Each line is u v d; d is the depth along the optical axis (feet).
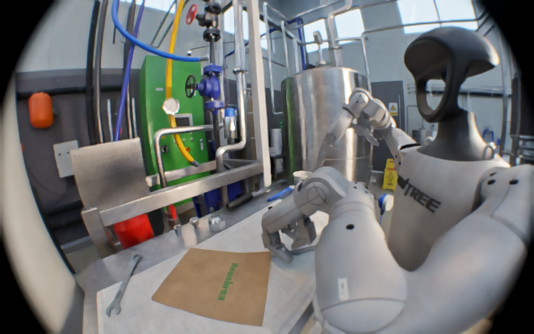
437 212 0.443
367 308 0.201
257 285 0.806
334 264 0.328
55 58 2.605
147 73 4.668
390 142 1.167
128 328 0.437
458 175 0.377
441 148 0.512
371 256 0.296
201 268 0.937
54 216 3.352
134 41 1.575
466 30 0.257
